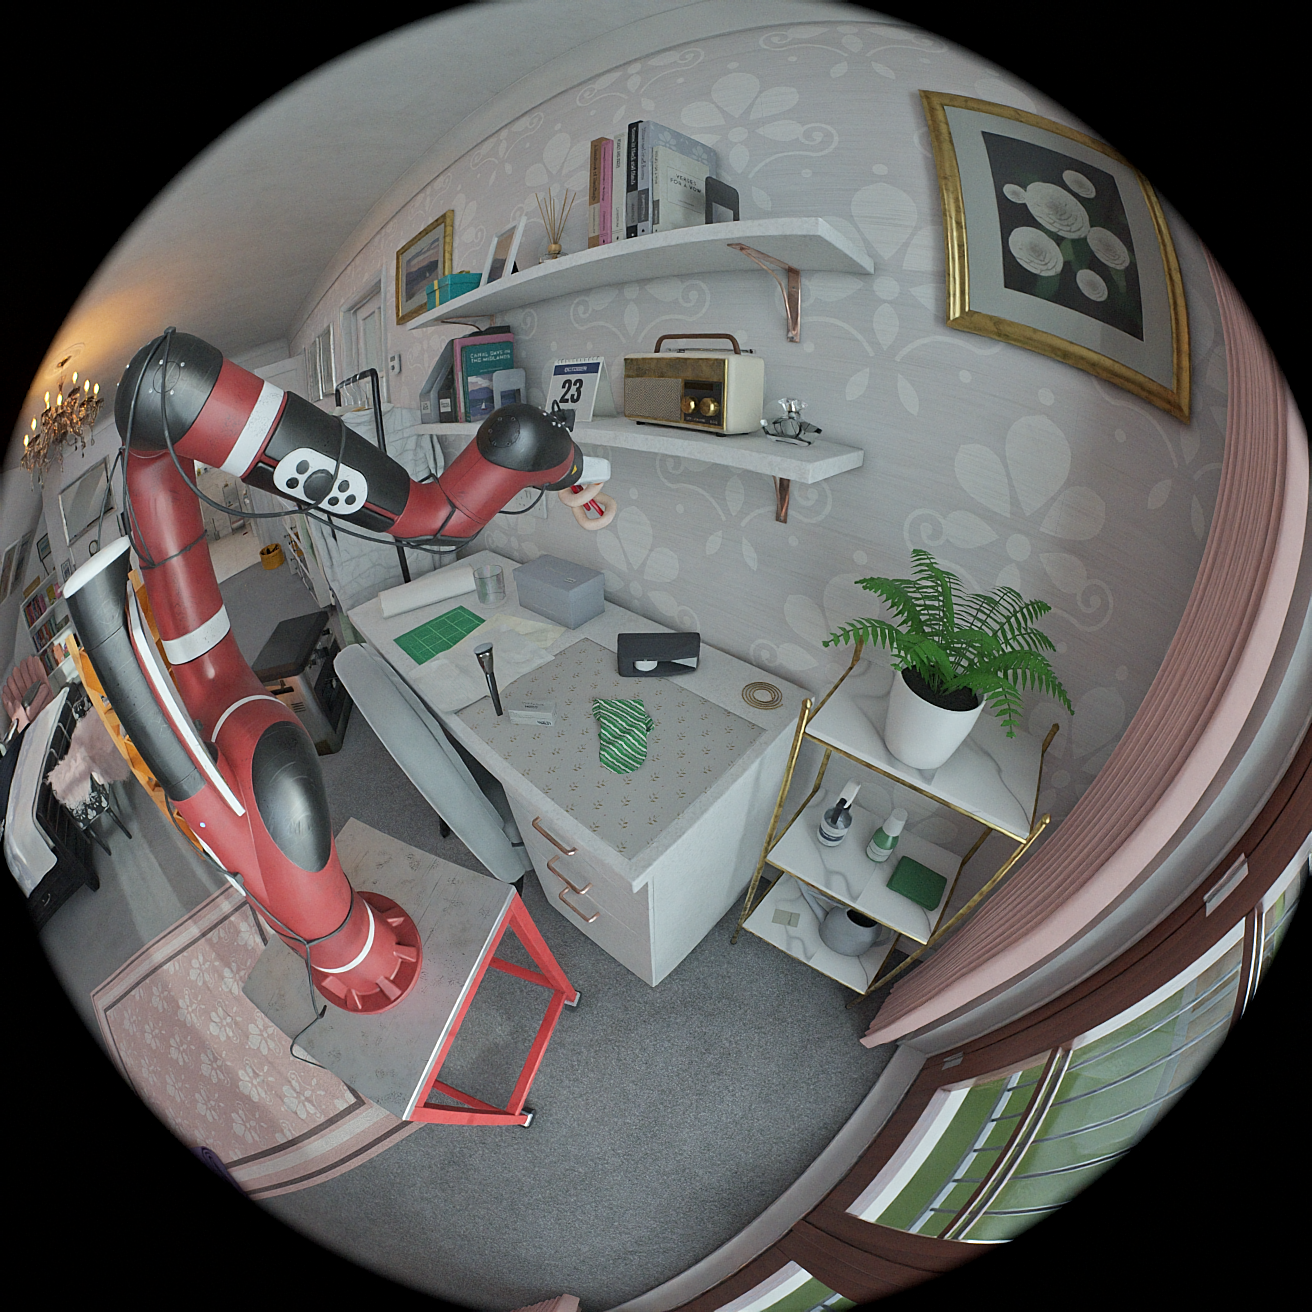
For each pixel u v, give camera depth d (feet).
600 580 3.799
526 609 4.050
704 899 3.180
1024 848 1.616
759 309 2.175
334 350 6.707
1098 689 1.787
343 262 5.033
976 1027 2.067
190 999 2.027
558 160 2.150
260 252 2.966
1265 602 0.403
